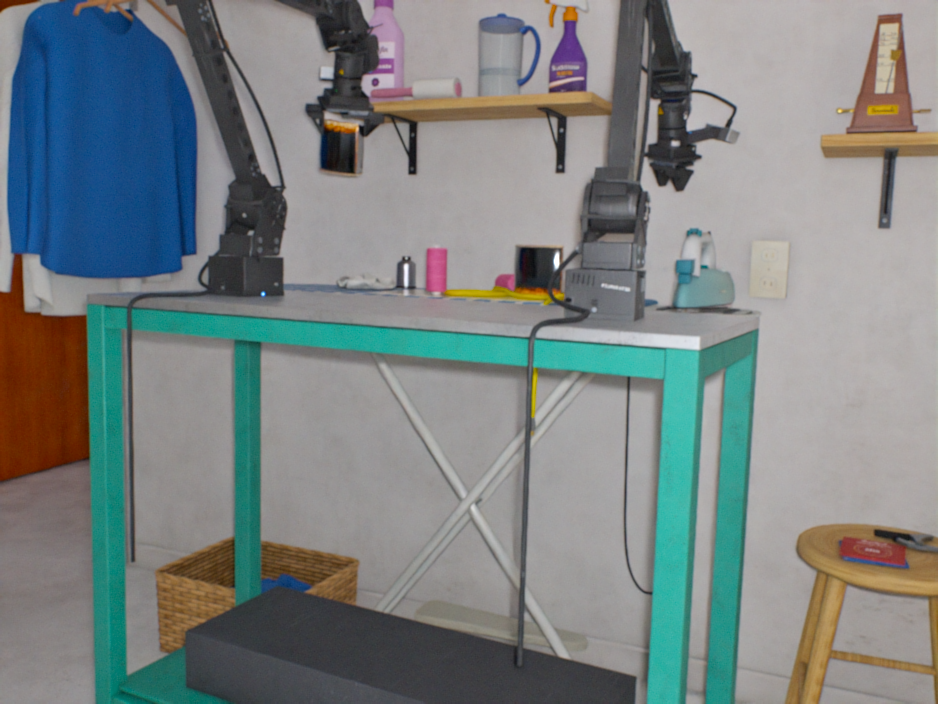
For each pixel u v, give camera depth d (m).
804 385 1.860
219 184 2.426
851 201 1.791
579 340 1.051
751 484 1.923
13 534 2.926
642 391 2.002
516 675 1.377
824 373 1.842
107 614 1.483
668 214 1.941
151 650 2.125
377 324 1.181
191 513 2.576
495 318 1.159
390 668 1.388
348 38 1.755
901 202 1.754
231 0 2.353
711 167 1.895
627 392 1.954
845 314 1.815
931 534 1.788
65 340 3.779
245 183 1.500
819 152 1.806
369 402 2.296
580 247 1.212
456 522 1.868
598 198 1.222
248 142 1.476
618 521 2.053
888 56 1.631
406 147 2.185
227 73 1.412
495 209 2.105
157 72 2.284
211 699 1.477
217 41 1.384
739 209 1.880
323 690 1.372
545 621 1.870
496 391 2.148
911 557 1.595
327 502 2.379
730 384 1.312
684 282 1.569
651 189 1.951
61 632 2.209
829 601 1.567
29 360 3.614
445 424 2.212
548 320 1.068
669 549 1.022
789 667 1.927
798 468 1.880
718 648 1.356
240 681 1.452
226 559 2.342
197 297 1.423
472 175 2.120
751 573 1.941
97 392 1.446
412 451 2.258
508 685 1.344
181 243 2.436
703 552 1.979
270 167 2.353
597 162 1.994
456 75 2.113
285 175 2.336
